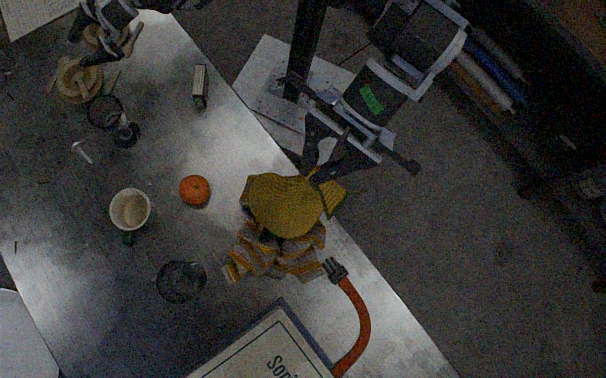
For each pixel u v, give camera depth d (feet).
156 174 2.839
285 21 6.714
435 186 5.684
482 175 5.728
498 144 5.899
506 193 5.621
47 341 2.432
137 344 2.437
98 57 2.201
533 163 5.108
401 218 5.531
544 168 5.079
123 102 3.042
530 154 5.155
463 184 5.685
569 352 4.753
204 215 2.735
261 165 2.855
